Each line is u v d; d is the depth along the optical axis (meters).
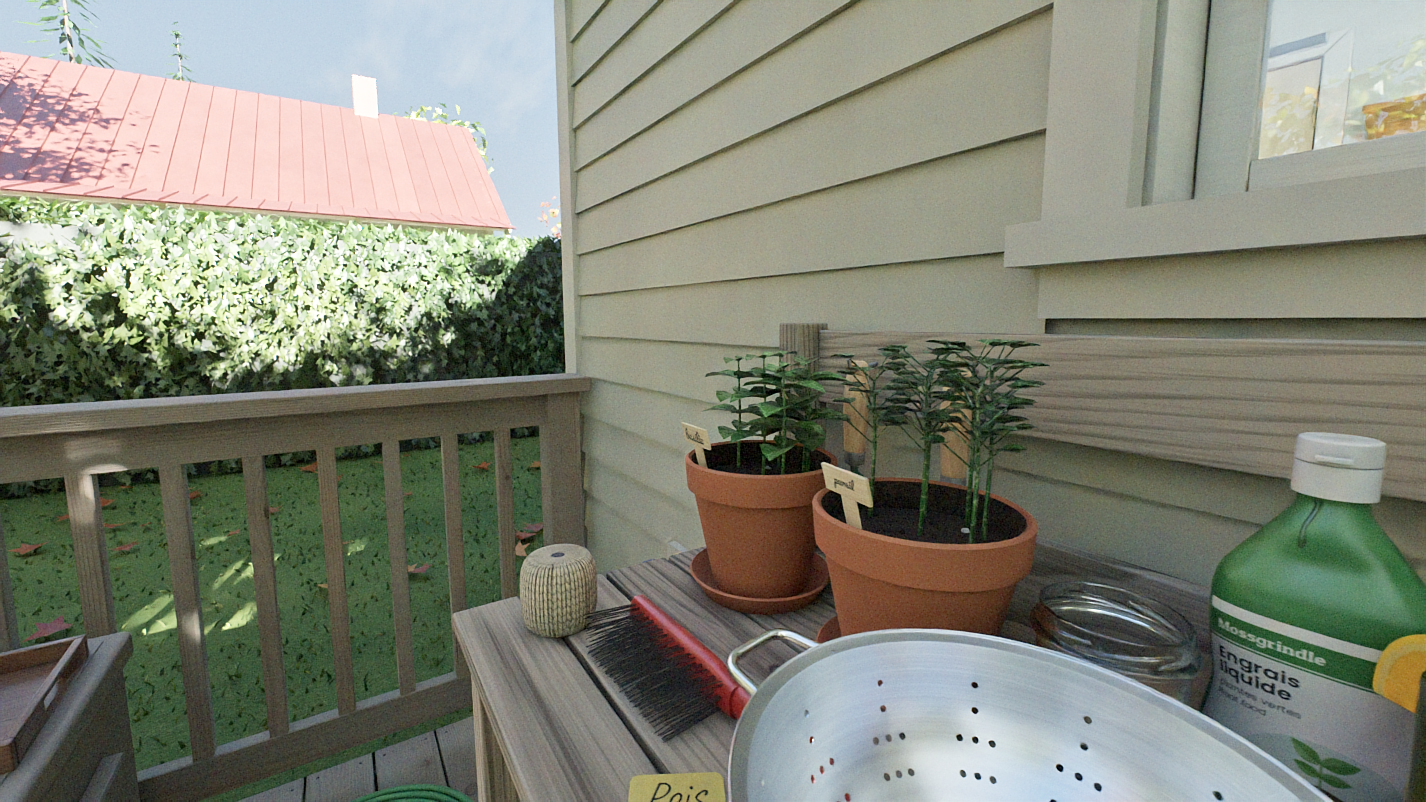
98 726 0.910
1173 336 0.461
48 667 0.906
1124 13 0.479
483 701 0.476
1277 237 0.393
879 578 0.405
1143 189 0.509
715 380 1.071
